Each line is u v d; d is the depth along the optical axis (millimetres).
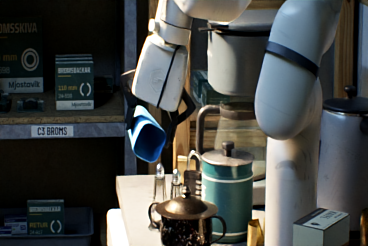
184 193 2131
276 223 2012
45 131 3424
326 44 1898
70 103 3507
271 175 2010
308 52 1874
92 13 3853
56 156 3914
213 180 2222
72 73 3493
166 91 2290
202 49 3922
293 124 1904
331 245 1713
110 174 3949
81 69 3495
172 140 2326
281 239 2010
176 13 2248
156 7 3356
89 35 3863
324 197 2212
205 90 2855
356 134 2176
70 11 3842
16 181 3909
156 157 2344
